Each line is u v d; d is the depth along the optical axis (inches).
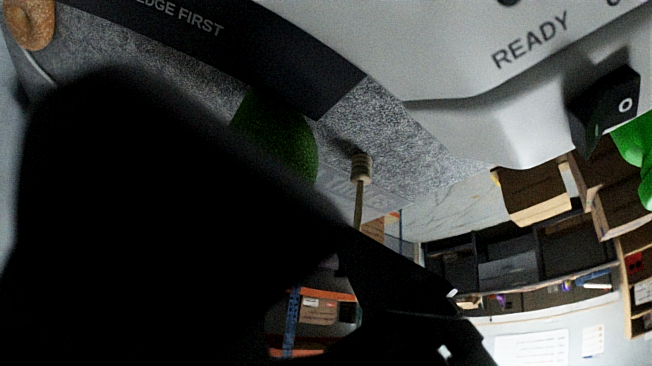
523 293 90.91
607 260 47.61
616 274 50.61
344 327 82.97
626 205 22.94
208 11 3.07
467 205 86.59
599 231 31.02
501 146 2.74
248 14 3.21
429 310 3.88
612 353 34.85
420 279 4.24
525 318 76.72
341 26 2.12
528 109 2.01
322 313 58.57
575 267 71.77
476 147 3.26
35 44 2.39
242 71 4.34
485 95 2.17
